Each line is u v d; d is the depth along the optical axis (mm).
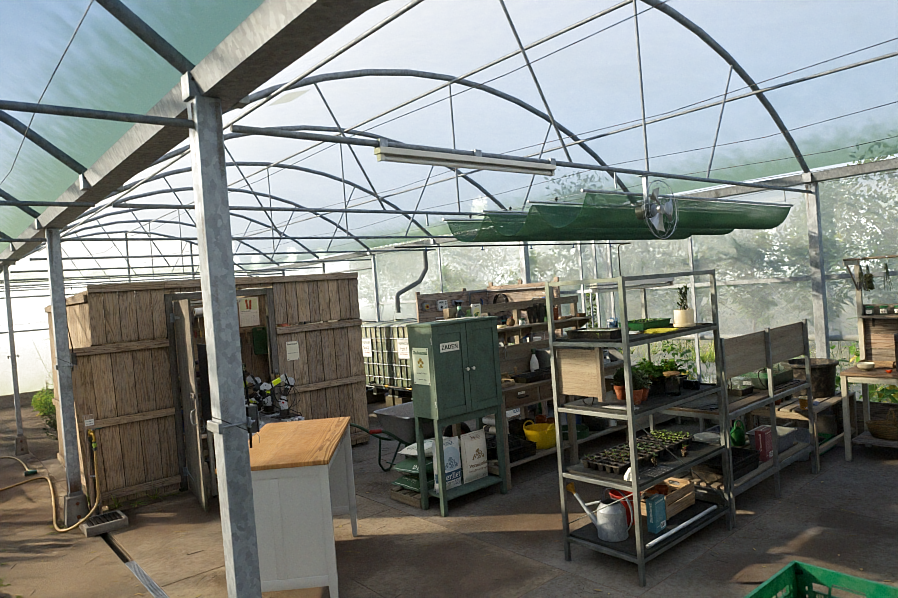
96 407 5809
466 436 5413
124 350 5949
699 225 5211
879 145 5713
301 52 2036
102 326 5862
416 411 5198
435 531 4731
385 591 3829
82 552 4810
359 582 3976
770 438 5018
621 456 4114
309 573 3558
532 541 4409
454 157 3205
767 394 4877
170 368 6241
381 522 5004
